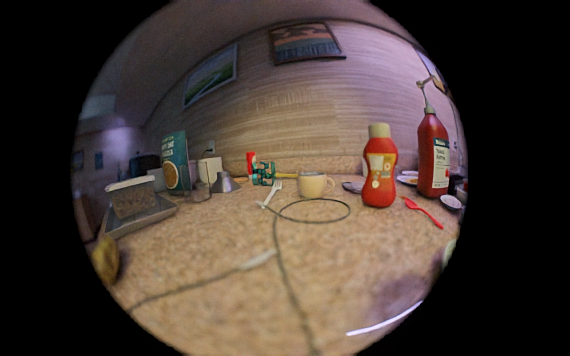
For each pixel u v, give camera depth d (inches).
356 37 13.33
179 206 12.51
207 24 15.11
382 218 6.29
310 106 25.13
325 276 3.61
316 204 11.24
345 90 20.96
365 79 17.86
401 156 17.42
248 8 11.77
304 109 25.80
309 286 3.30
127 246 3.50
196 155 42.33
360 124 21.43
